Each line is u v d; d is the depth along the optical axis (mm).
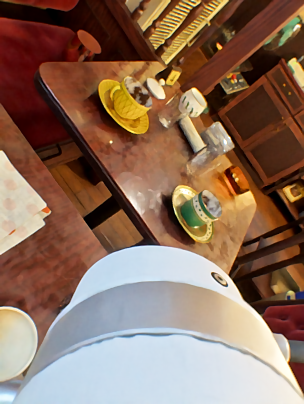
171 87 974
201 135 955
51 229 429
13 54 850
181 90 1072
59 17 1209
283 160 2860
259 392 53
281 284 2029
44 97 571
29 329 325
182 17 1332
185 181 764
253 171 3056
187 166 808
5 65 810
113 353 57
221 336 63
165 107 875
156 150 731
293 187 3113
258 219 2727
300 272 2878
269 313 1033
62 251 426
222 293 82
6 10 1012
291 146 2780
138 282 80
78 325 71
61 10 1187
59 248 425
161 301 71
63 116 569
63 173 1347
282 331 918
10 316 323
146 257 120
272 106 2724
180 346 58
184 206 669
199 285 81
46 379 59
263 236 2166
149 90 851
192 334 62
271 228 2856
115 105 649
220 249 736
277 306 1060
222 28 2152
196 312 69
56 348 67
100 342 63
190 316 67
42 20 1132
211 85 1021
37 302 370
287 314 995
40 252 402
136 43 1091
